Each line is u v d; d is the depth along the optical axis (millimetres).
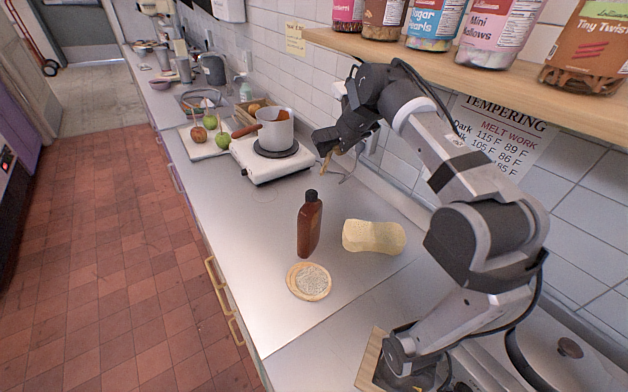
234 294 639
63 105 3632
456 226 247
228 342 1379
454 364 462
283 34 1187
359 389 498
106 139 2958
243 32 1540
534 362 419
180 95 1622
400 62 364
